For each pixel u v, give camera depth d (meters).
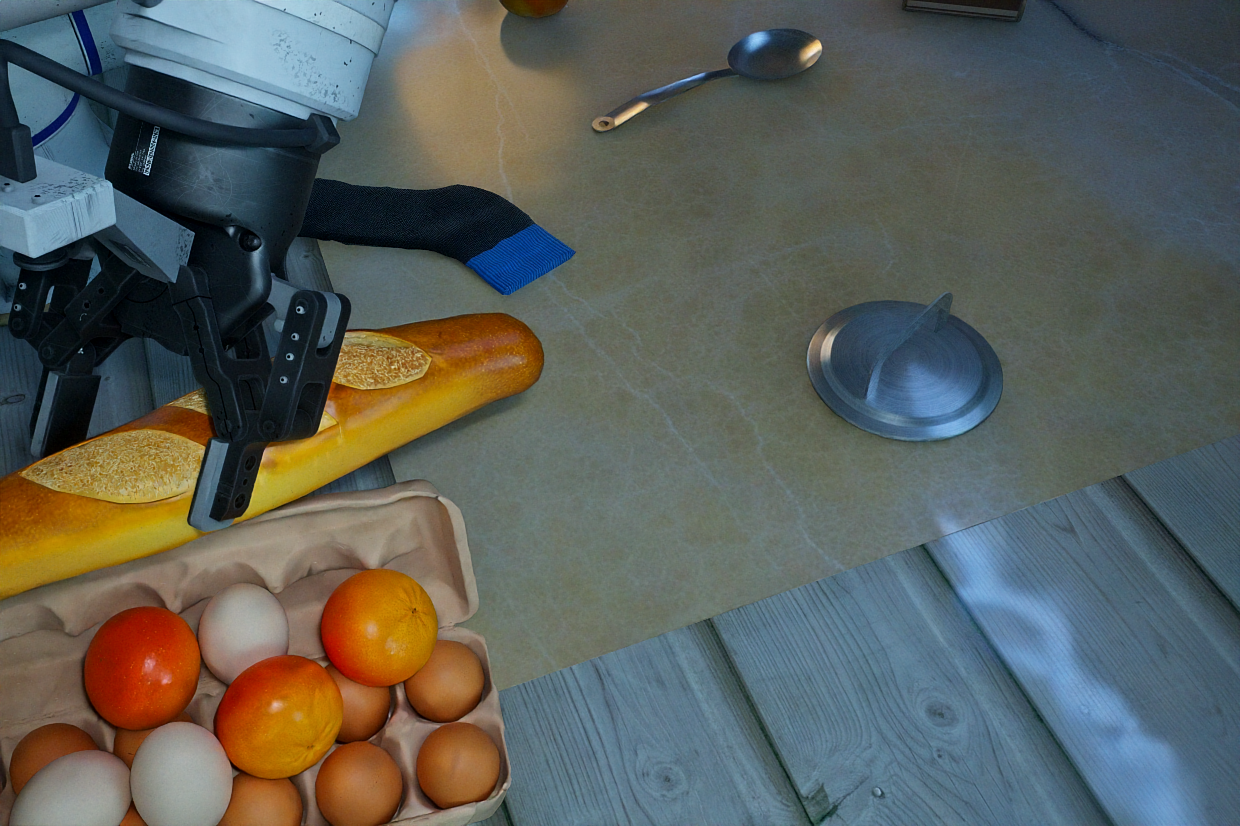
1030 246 0.873
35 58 0.349
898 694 0.628
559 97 1.015
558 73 1.041
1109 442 0.743
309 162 0.441
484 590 0.674
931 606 0.664
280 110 0.417
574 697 0.629
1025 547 0.691
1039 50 1.056
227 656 0.551
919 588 0.673
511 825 0.582
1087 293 0.838
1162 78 1.023
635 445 0.747
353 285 0.854
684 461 0.737
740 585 0.674
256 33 0.398
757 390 0.778
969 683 0.631
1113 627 0.654
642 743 0.611
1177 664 0.638
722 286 0.848
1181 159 0.943
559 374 0.790
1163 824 0.578
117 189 0.423
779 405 0.768
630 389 0.780
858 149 0.958
